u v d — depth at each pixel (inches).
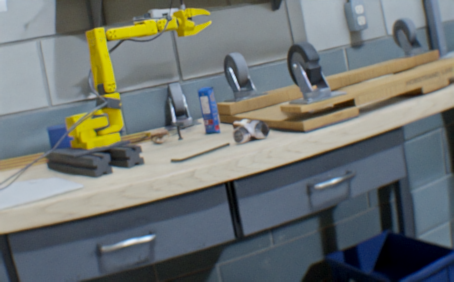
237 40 73.01
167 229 40.59
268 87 73.82
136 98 67.81
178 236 40.80
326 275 73.90
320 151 44.23
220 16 72.59
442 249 63.73
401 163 48.32
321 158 45.53
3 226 35.56
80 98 65.58
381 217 77.92
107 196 38.26
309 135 44.30
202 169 40.79
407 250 70.53
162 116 68.63
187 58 70.50
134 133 67.24
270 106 60.20
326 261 71.07
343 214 75.74
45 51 64.81
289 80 74.96
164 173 40.55
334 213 75.26
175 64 69.93
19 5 64.33
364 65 79.32
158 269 66.17
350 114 46.96
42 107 64.02
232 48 72.66
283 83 74.61
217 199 42.15
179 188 40.05
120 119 49.83
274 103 60.69
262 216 43.23
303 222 73.50
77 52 66.06
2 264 36.56
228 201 43.86
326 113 47.28
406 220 74.97
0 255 36.62
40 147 63.34
